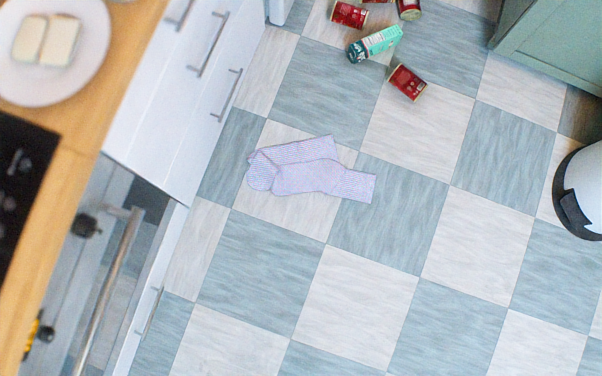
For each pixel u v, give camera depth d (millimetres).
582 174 1482
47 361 804
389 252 1568
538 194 1606
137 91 813
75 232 758
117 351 1215
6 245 647
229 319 1527
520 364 1519
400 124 1633
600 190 1385
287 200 1588
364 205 1590
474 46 1683
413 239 1576
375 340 1525
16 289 643
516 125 1642
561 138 1639
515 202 1601
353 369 1510
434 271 1561
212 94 1268
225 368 1503
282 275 1551
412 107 1643
